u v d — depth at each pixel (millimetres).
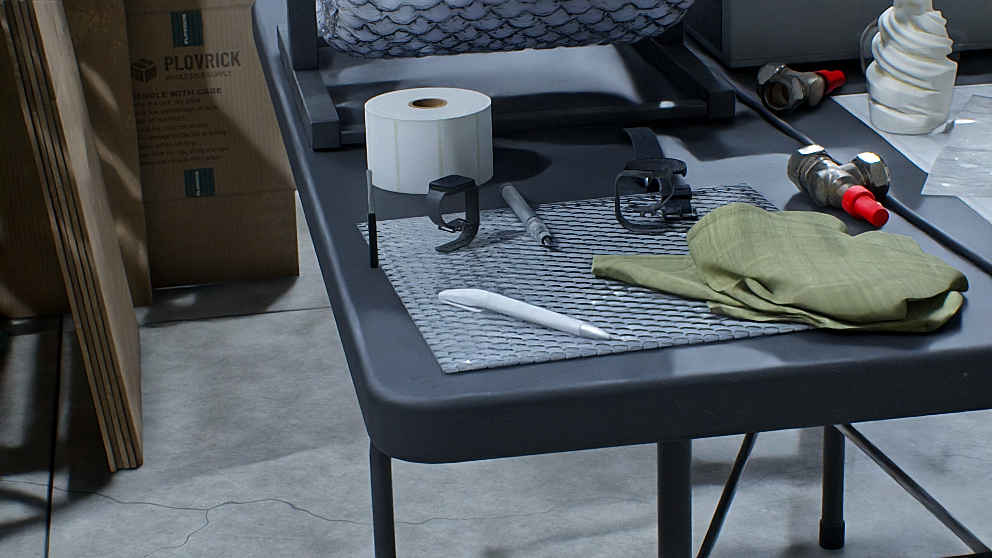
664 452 1514
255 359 3127
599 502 2632
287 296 3381
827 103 1859
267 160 3360
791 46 1965
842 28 1968
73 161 2655
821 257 1368
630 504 2624
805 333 1336
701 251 1405
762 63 1966
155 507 2659
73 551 2551
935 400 1310
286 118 1886
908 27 1729
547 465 2741
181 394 3008
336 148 1773
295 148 1793
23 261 3283
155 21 3222
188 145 3322
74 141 2738
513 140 1779
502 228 1556
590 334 1326
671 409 1281
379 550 2395
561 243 1520
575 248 1508
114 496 2694
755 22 1952
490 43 1801
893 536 2519
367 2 1701
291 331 3232
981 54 2008
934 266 1375
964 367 1306
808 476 2684
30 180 3226
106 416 2739
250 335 3221
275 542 2556
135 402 2856
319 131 1755
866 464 2713
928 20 1726
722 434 1294
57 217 2641
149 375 3080
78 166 2718
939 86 1733
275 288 3419
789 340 1326
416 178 1639
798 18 1957
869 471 2692
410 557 2507
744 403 1288
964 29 1989
